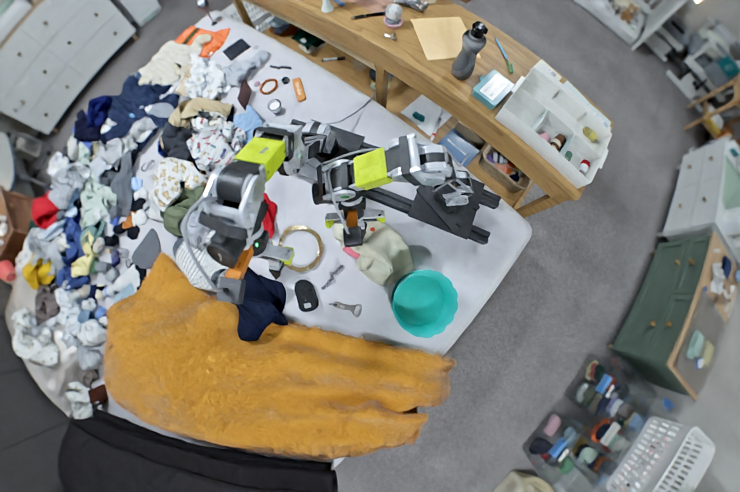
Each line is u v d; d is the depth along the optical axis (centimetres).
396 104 133.6
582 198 151.8
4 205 86.4
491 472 125.5
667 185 154.9
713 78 133.3
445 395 79.9
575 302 141.7
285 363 72.9
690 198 124.6
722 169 103.7
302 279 82.9
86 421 60.0
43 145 159.5
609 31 180.0
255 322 75.2
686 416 82.2
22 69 101.1
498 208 90.3
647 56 177.6
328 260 87.4
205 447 72.3
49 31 102.8
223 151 83.6
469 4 177.2
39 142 141.1
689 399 86.7
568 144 71.9
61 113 150.4
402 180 53.3
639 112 164.9
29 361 64.4
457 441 129.5
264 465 66.1
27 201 107.2
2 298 76.5
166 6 181.6
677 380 88.1
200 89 90.3
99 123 84.3
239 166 41.1
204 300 80.4
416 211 85.1
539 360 136.6
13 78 98.6
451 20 84.8
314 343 79.7
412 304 85.0
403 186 91.2
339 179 58.6
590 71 169.4
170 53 98.8
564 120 78.6
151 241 86.4
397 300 85.4
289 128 51.7
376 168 54.1
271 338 79.3
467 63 72.1
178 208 80.8
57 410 69.5
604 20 176.3
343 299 85.5
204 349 67.1
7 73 92.8
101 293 81.6
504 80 77.2
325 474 61.5
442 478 125.5
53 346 69.2
